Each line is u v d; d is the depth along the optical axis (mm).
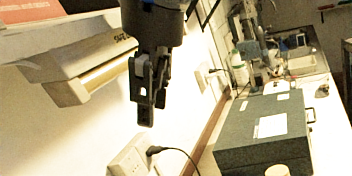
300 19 3615
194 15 1425
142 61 370
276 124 954
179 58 1174
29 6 400
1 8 377
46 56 362
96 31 367
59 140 580
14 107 513
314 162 1019
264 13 3569
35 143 534
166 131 980
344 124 1207
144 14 368
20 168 504
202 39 1482
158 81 415
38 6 408
